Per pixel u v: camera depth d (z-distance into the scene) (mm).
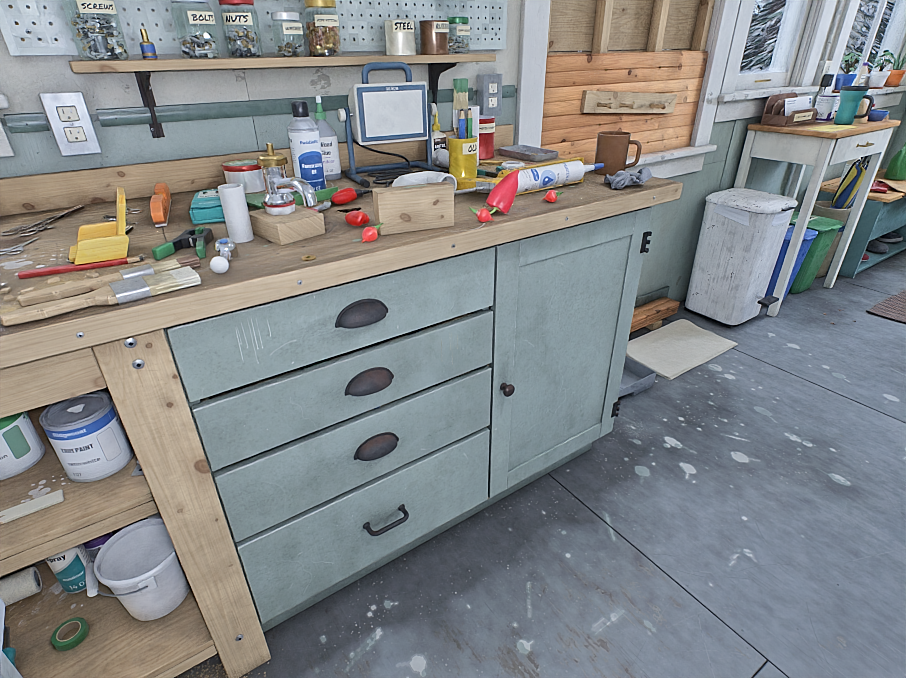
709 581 1308
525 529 1454
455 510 1322
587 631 1199
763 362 2205
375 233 865
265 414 891
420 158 1506
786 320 2537
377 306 916
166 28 1057
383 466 1107
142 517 903
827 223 2664
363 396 998
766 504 1525
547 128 1757
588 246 1200
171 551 1142
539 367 1290
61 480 920
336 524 1097
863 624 1208
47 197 1059
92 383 715
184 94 1138
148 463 807
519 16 1526
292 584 1095
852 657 1144
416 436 1128
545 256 1131
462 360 1114
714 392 2018
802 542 1408
